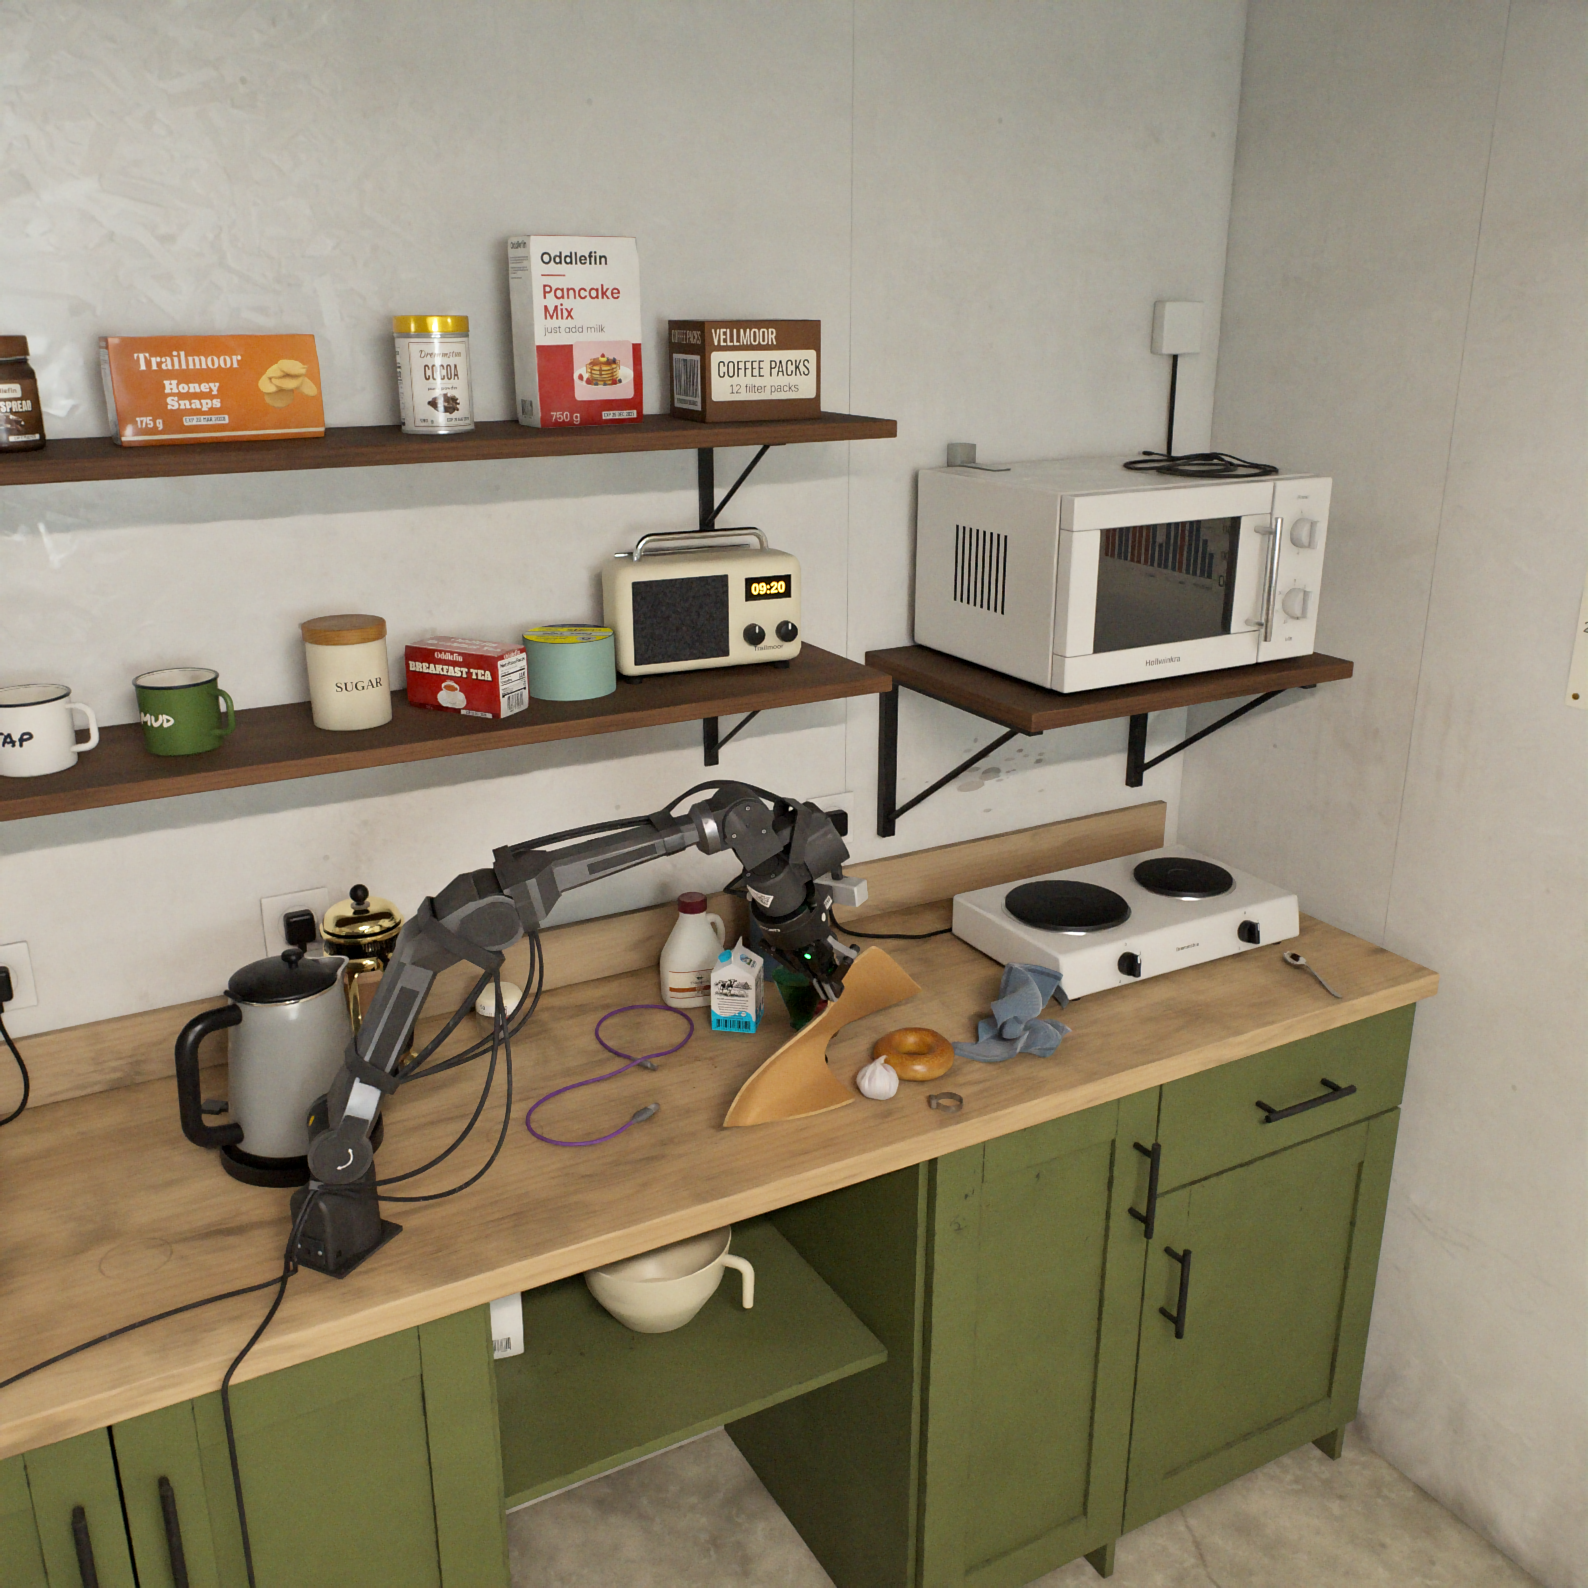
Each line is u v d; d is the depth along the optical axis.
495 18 1.742
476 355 1.838
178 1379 1.369
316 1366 1.459
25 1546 1.371
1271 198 2.274
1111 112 2.191
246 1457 1.457
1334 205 2.176
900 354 2.130
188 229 1.647
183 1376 1.371
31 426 1.495
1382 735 2.247
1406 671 2.191
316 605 1.827
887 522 2.197
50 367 1.619
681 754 2.135
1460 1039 2.208
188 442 1.569
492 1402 1.598
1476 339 2.010
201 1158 1.704
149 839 1.807
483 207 1.794
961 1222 1.847
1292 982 2.136
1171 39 2.207
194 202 1.642
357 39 1.677
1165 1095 1.970
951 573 2.121
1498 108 1.931
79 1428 1.335
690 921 2.036
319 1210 1.480
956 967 2.185
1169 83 2.227
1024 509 1.954
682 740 2.130
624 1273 2.083
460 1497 1.588
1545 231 1.902
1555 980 2.055
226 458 1.498
